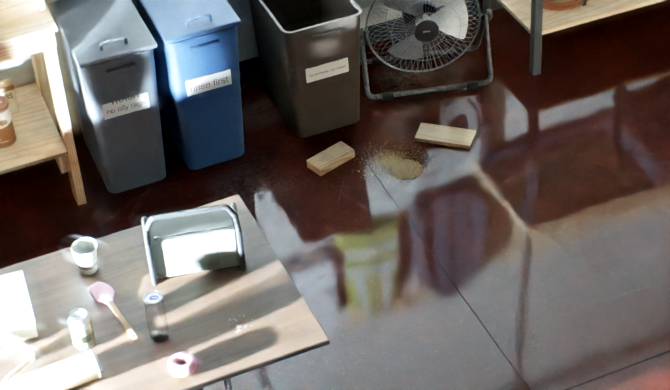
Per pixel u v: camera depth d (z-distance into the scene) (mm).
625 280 5561
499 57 6763
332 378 5263
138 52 5773
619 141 6226
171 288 4583
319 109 6307
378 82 6664
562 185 6022
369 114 6480
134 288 4593
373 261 5734
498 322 5431
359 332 5436
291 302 4503
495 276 5625
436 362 5293
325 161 6178
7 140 5947
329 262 5745
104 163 6051
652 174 6042
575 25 6935
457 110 6464
